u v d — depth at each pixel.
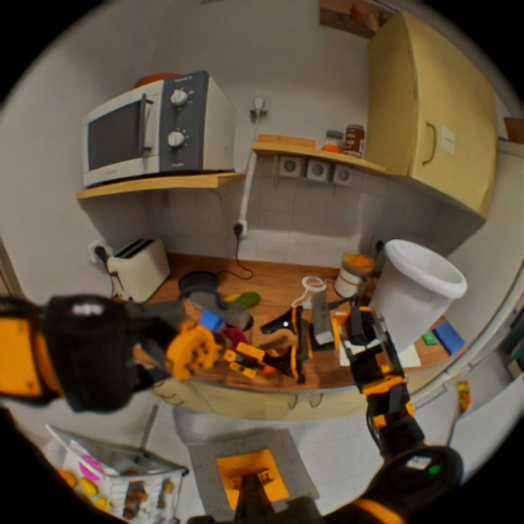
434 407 0.640
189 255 0.866
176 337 0.129
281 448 0.429
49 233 0.256
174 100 0.232
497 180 0.226
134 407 0.561
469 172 0.273
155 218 0.786
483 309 0.327
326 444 0.655
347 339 0.264
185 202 0.742
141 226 0.750
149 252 0.583
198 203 0.743
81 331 0.061
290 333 0.536
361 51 0.321
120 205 0.576
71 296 0.083
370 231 0.755
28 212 0.165
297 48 0.368
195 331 0.147
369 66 0.357
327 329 0.214
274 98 0.510
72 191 0.318
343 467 0.474
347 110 0.504
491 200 0.284
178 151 0.310
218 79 0.465
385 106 0.370
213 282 0.722
